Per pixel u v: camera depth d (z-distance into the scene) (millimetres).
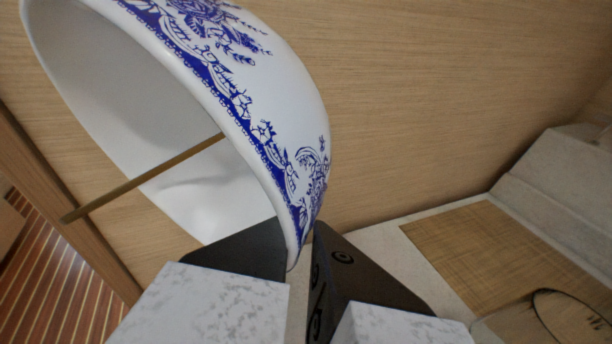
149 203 199
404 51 199
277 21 149
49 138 143
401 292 61
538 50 264
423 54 208
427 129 280
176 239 239
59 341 876
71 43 85
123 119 125
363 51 184
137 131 133
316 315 62
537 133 407
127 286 248
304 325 233
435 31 198
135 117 129
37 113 133
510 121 343
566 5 236
